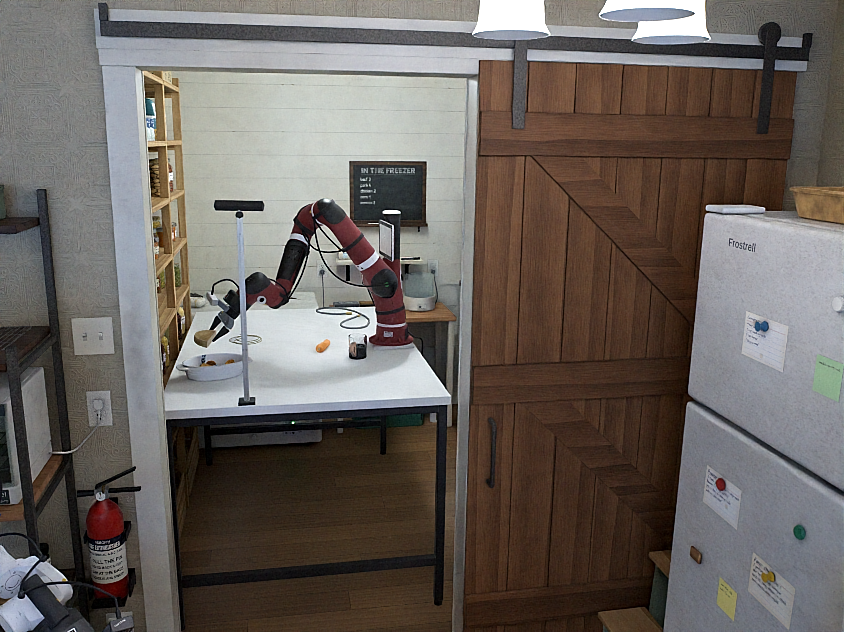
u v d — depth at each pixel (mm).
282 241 4993
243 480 4205
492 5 1294
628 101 2375
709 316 1896
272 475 4273
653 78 2373
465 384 2588
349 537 3617
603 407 2601
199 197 4836
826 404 1492
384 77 4875
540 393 2529
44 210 2146
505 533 2643
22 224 2013
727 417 1833
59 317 2254
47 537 2398
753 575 1741
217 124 4757
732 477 1817
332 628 2937
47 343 2141
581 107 2352
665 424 2661
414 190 5064
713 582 1909
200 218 4866
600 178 2401
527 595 2698
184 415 2709
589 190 2403
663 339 2584
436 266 5213
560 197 2405
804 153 2573
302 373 3138
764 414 1688
